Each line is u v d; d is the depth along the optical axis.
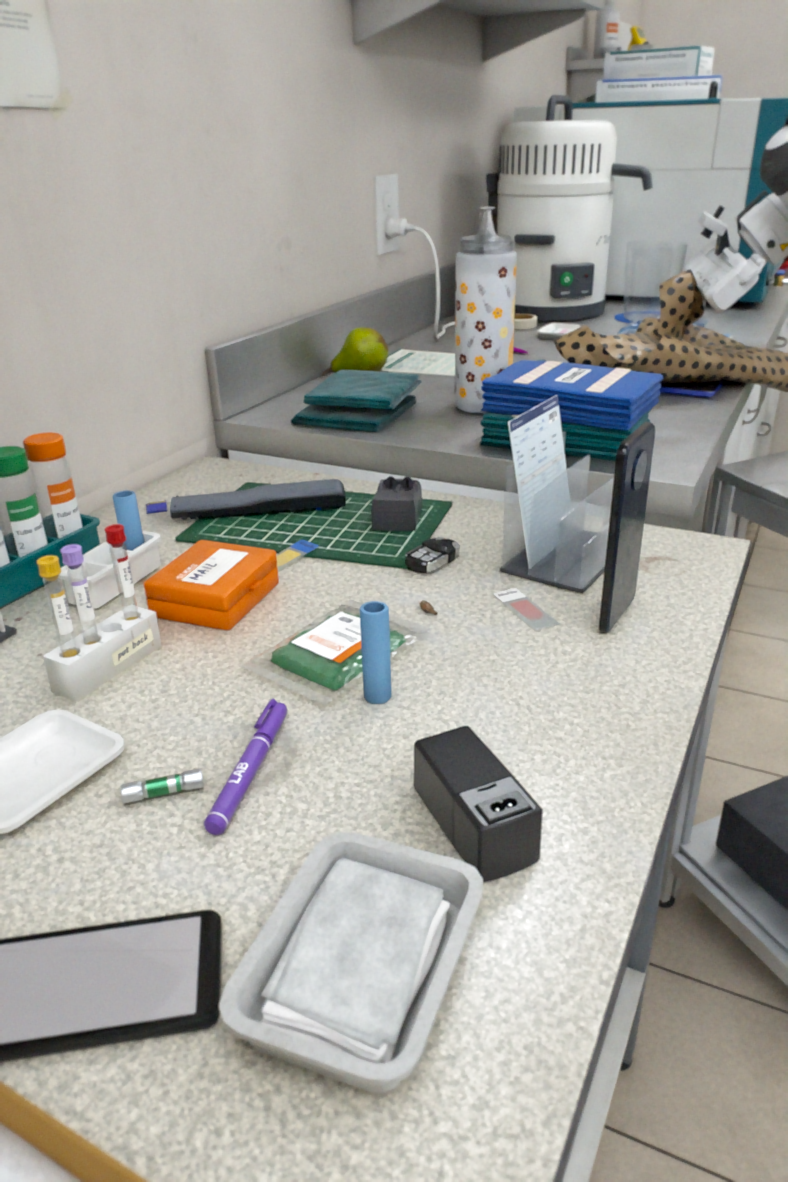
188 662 0.730
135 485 1.094
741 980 1.432
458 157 1.764
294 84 1.231
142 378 1.069
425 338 1.651
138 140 0.991
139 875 0.521
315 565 0.888
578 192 1.648
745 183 1.733
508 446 1.072
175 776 0.581
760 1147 1.198
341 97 1.344
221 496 1.001
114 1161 0.268
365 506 1.016
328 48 1.288
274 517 0.993
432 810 0.556
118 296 1.008
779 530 1.123
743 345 1.447
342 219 1.413
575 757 0.609
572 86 2.283
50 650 0.752
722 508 1.204
